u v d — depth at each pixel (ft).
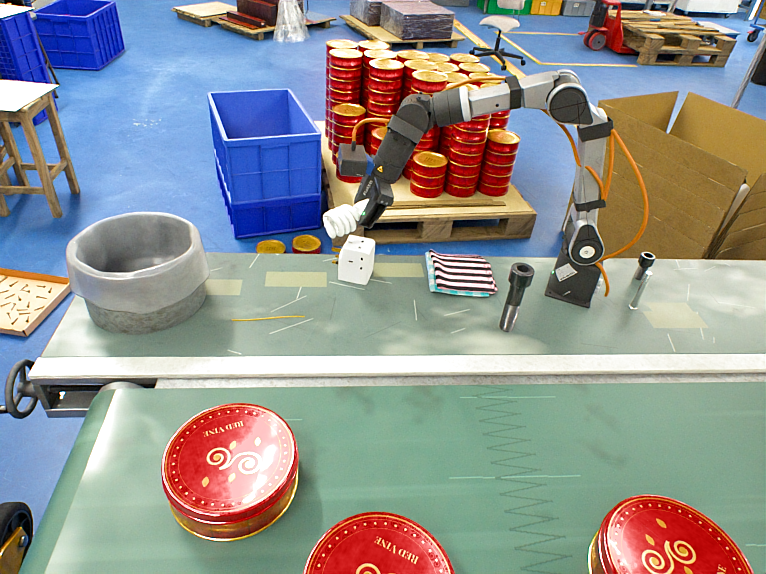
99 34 13.941
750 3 28.366
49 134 10.772
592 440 2.724
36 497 4.839
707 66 18.826
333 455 2.547
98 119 11.526
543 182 10.650
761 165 7.841
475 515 2.359
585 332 3.352
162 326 3.085
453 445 2.640
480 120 8.098
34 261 7.521
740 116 7.992
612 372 3.123
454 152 8.511
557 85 2.857
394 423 2.720
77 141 10.612
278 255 3.768
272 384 2.879
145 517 2.248
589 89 15.740
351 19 19.369
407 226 8.970
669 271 3.961
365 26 18.677
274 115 9.303
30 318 6.615
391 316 3.341
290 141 7.624
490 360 3.100
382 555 2.004
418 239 8.551
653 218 7.445
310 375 2.940
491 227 8.997
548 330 3.342
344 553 2.000
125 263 3.444
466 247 8.592
